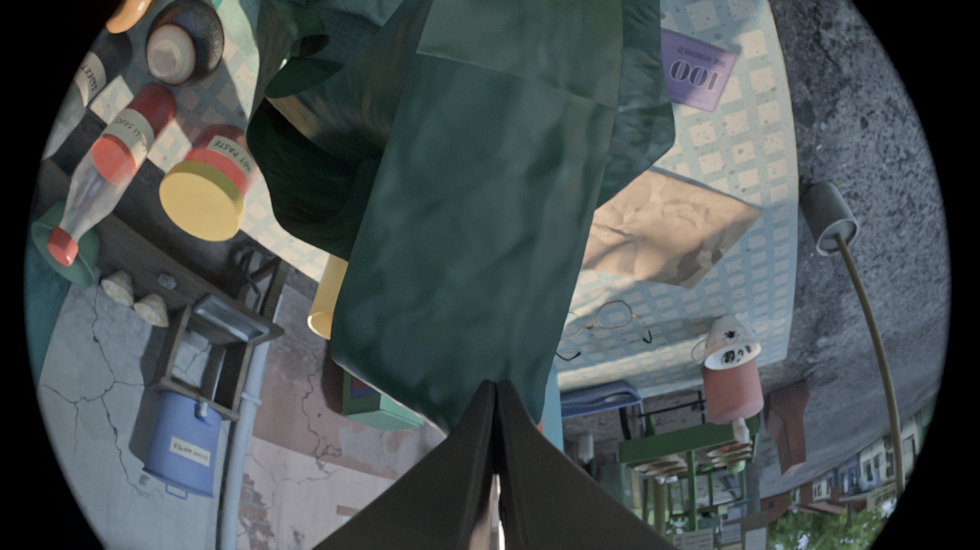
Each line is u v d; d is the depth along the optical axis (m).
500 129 0.099
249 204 0.429
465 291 0.102
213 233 0.351
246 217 0.447
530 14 0.095
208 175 0.293
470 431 0.076
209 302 1.152
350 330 0.105
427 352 0.103
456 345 0.103
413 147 0.098
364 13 0.225
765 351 0.711
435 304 0.102
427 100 0.096
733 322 0.572
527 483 0.059
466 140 0.099
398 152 0.098
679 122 0.326
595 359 0.732
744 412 0.661
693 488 1.678
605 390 0.819
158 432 0.968
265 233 0.473
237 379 1.284
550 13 0.095
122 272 1.026
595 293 0.557
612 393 0.852
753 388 0.663
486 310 0.102
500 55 0.095
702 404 2.850
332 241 0.208
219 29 0.239
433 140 0.098
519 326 0.102
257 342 1.384
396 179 0.099
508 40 0.095
